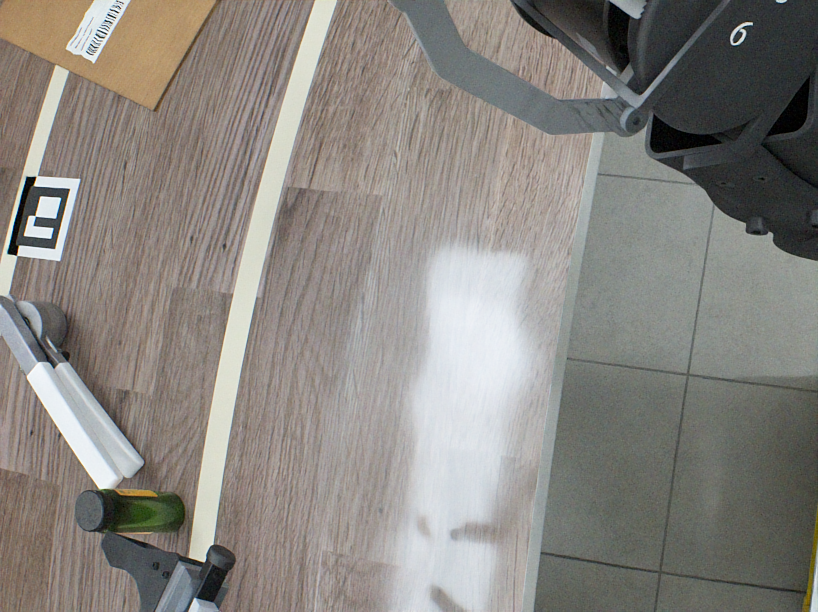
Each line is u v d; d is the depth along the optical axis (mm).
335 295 666
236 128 696
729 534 1351
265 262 672
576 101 240
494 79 216
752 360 1400
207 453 643
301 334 661
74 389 617
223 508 635
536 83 697
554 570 1342
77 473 640
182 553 628
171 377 655
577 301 1421
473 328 660
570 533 1353
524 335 658
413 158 687
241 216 680
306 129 694
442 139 689
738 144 276
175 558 336
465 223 675
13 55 720
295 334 661
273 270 671
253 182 686
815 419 1382
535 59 701
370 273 669
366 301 665
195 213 682
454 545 629
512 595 622
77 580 622
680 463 1372
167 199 685
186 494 637
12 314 594
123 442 630
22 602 618
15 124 705
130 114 702
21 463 641
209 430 646
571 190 679
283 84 702
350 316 663
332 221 678
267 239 676
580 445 1378
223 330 662
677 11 224
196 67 709
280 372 655
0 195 691
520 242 672
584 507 1360
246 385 653
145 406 651
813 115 279
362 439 645
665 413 1386
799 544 1347
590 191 702
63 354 638
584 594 1335
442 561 627
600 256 1434
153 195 686
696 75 242
